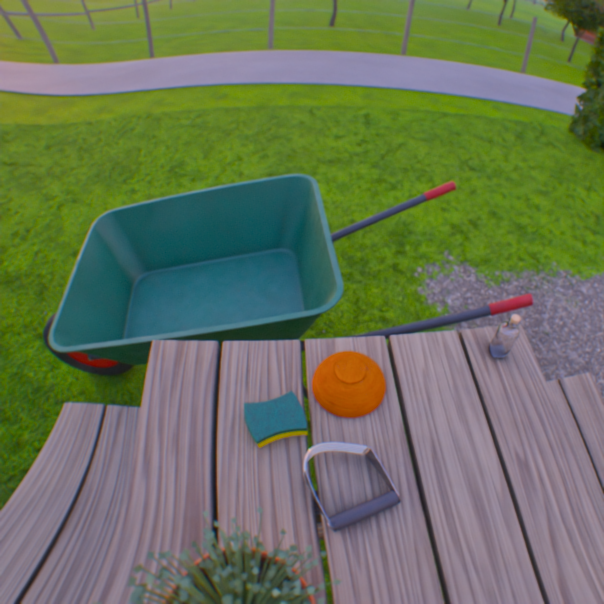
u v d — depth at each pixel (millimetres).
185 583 233
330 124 3072
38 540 548
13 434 992
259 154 2589
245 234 1309
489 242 2195
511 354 715
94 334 903
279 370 626
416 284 1874
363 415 585
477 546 440
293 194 1303
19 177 2073
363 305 1733
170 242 1236
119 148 2494
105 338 945
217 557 279
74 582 517
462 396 637
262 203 1287
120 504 603
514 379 673
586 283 2049
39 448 973
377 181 2506
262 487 471
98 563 535
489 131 3427
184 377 577
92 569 529
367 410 583
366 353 678
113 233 1143
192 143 2624
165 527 391
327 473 507
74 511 580
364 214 2226
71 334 812
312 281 1134
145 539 376
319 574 388
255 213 1293
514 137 3424
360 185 2445
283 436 535
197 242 1267
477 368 683
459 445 568
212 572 275
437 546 439
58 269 1552
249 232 1310
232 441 516
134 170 2288
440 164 2797
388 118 3307
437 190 1493
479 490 511
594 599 388
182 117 2956
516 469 541
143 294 1172
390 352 709
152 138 2630
